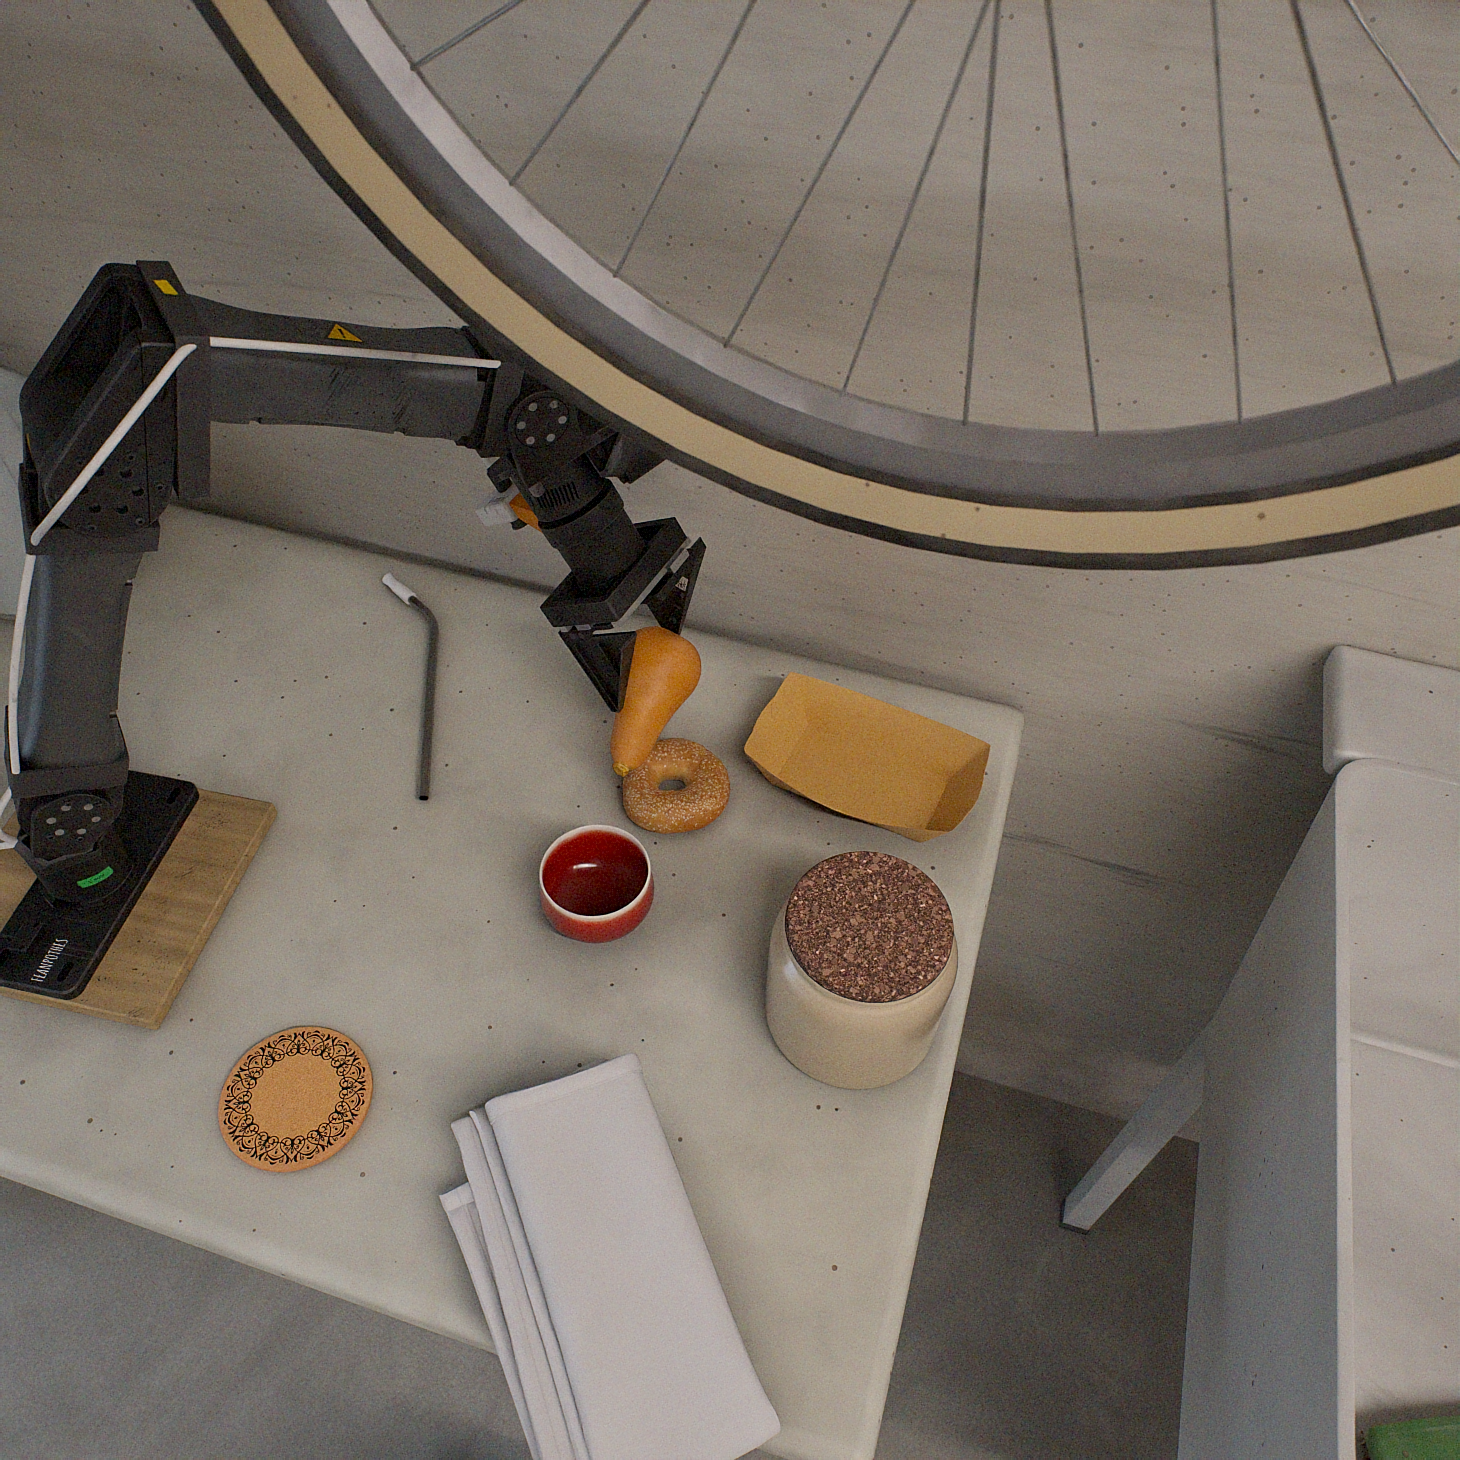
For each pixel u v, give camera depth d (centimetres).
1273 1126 81.9
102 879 88.3
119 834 89.6
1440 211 70.1
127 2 85.2
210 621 111.4
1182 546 49.8
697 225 84.7
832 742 104.0
